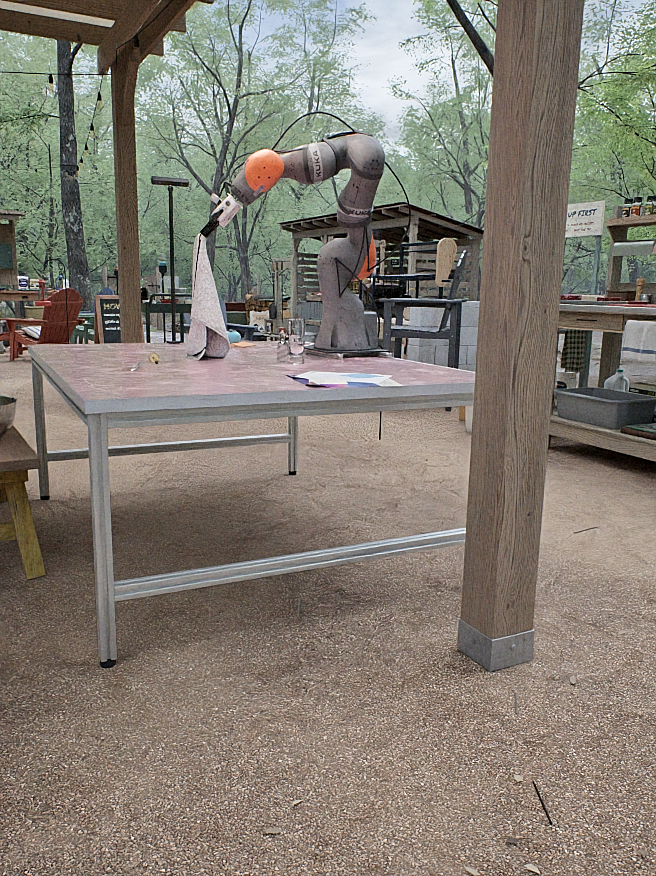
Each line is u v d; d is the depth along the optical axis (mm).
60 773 1488
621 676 1911
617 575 2596
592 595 2419
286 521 3119
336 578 2518
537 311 1759
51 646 2007
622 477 3985
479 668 1936
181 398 1838
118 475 3809
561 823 1377
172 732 1632
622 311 3952
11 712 1696
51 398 6297
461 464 4207
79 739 1601
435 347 7360
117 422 1789
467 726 1678
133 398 1786
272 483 3712
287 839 1323
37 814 1372
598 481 3889
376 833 1342
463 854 1296
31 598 2309
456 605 2321
